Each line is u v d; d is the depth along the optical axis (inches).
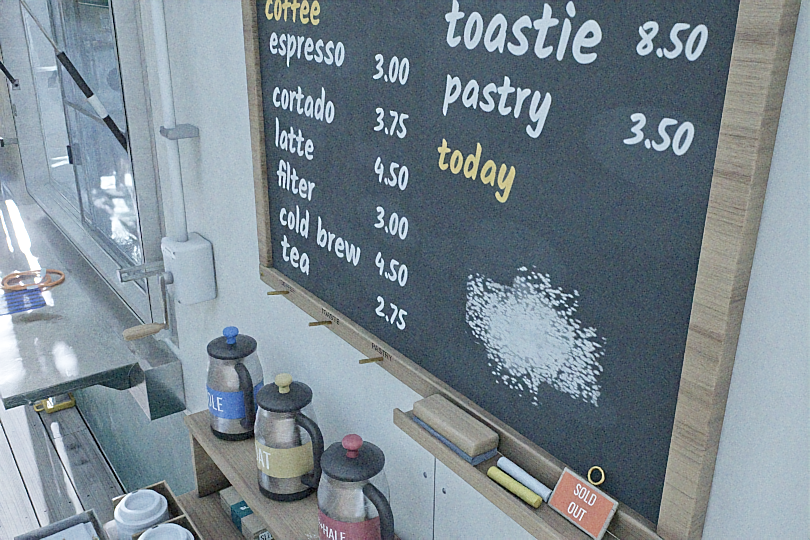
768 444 22.19
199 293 58.18
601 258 25.24
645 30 22.03
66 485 111.90
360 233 37.99
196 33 51.70
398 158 33.83
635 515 26.17
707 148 21.18
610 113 23.69
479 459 30.60
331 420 46.82
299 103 40.42
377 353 38.17
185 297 57.61
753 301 21.63
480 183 29.55
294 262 45.11
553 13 24.74
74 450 120.02
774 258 20.84
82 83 61.94
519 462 30.46
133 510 49.34
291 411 42.33
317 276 42.97
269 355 53.03
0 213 110.66
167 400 72.04
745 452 22.89
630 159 23.43
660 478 25.13
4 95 126.40
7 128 131.32
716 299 21.47
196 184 58.04
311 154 40.51
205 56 51.24
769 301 21.22
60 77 89.51
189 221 61.24
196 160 56.93
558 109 25.43
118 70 62.58
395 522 42.64
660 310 23.69
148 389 70.55
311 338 46.72
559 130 25.59
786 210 20.27
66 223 98.76
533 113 26.42
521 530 33.03
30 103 112.09
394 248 35.67
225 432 49.67
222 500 53.45
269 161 45.03
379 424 41.77
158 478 90.45
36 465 116.37
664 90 21.93
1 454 118.93
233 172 51.46
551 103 25.63
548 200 26.70
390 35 32.39
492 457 31.10
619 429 26.19
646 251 23.66
